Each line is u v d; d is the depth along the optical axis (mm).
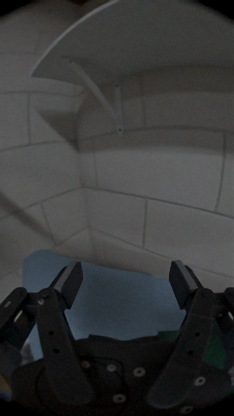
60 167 446
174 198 324
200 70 133
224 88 125
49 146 386
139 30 62
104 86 301
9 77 162
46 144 375
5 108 214
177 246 366
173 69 170
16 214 346
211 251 294
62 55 120
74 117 424
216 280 300
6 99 201
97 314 197
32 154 346
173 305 197
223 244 264
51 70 164
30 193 375
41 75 170
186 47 80
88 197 553
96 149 428
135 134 322
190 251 341
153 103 252
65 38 71
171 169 301
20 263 372
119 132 344
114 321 182
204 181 257
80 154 488
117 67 197
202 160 242
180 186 302
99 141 406
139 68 198
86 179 519
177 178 299
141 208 404
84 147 460
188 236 332
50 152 397
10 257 338
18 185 334
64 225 519
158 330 154
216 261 289
